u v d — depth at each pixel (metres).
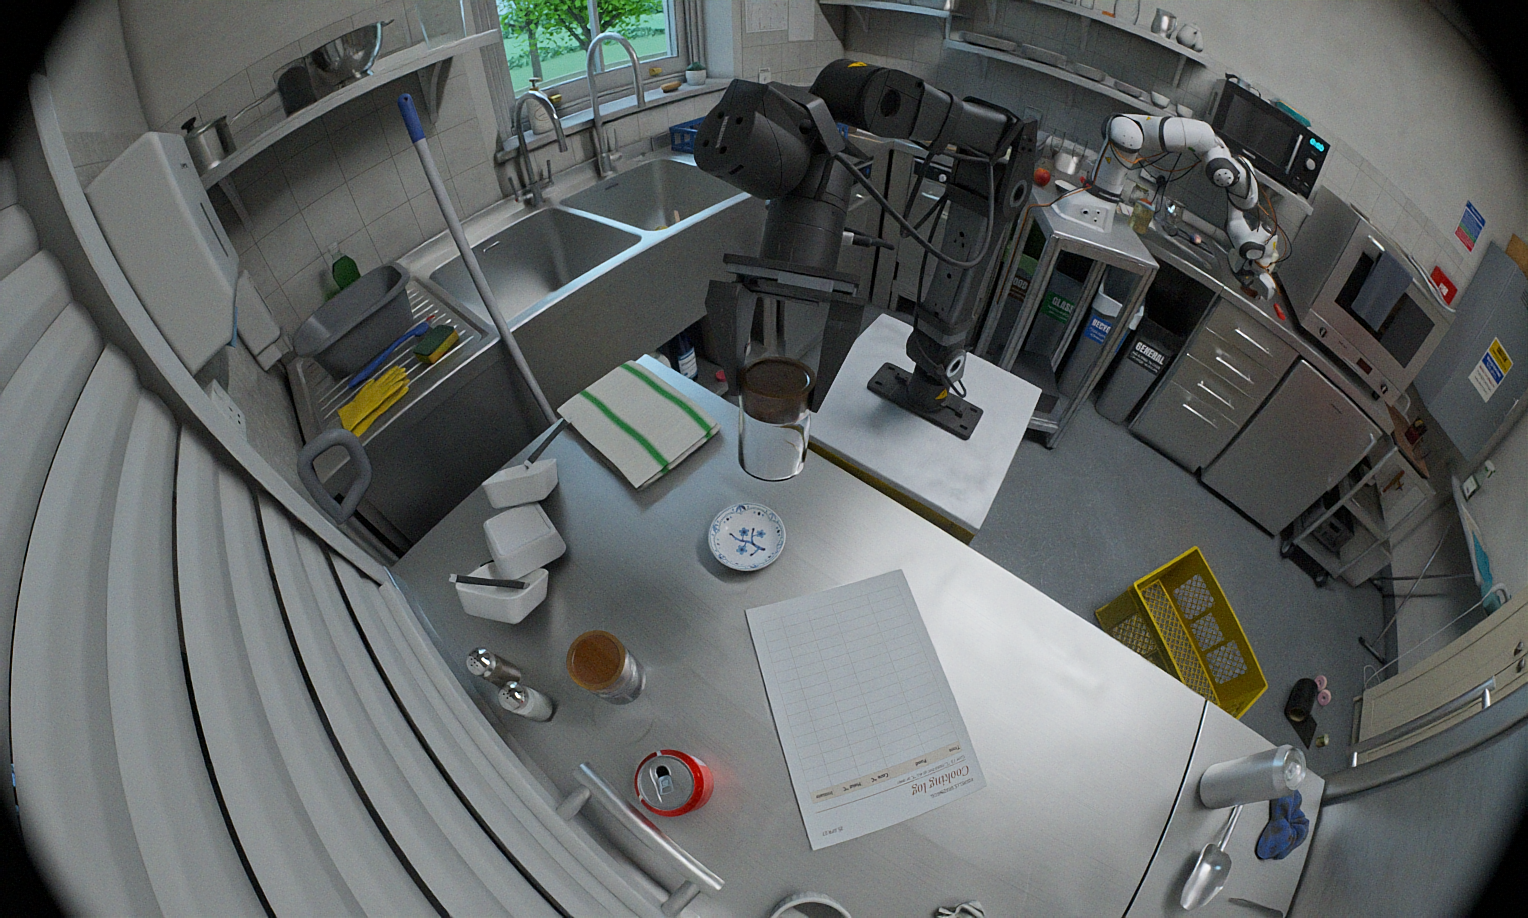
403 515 0.913
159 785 0.058
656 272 1.206
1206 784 0.380
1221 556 1.535
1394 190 0.601
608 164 1.463
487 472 1.079
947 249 0.548
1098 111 1.525
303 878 0.098
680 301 1.344
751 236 1.433
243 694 0.154
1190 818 0.372
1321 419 1.116
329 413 0.819
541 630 0.566
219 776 0.098
